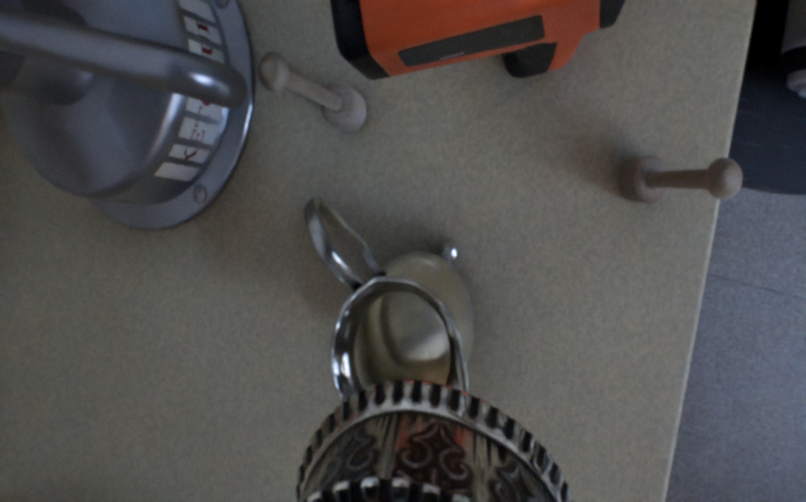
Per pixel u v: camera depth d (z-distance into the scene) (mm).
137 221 314
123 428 328
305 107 302
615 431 292
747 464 1153
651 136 281
